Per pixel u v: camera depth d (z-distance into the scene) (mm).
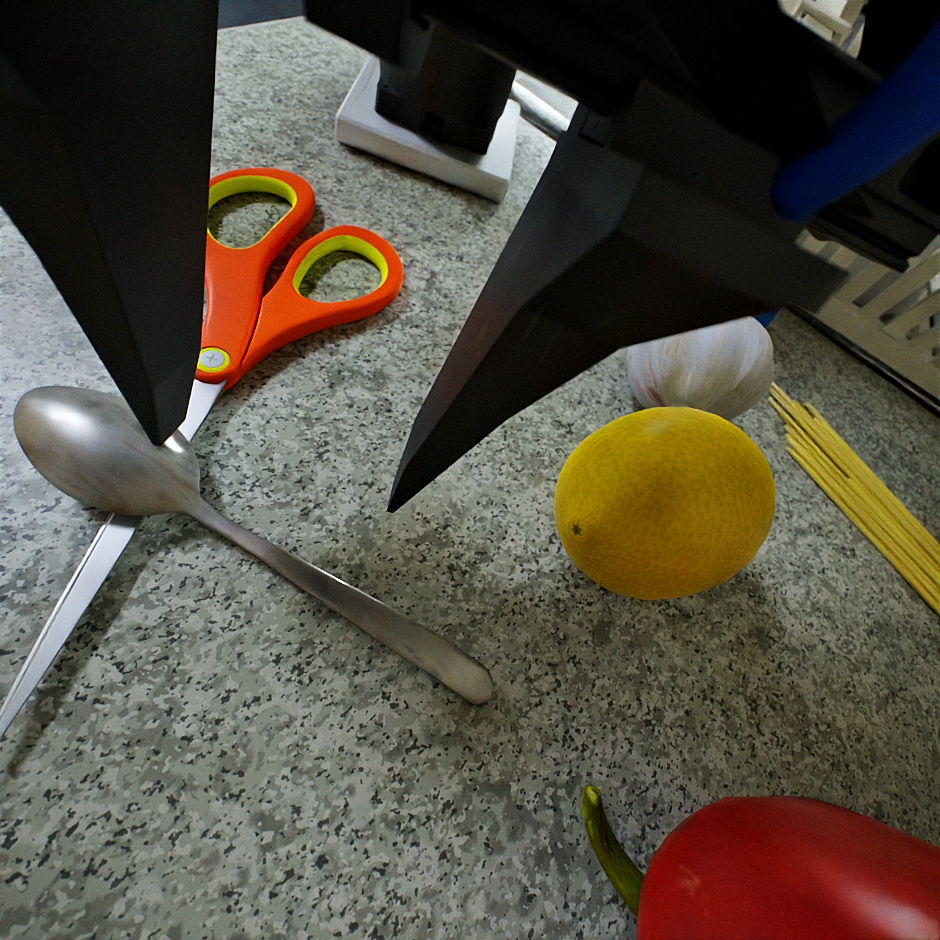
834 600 180
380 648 124
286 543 129
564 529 127
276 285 161
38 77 52
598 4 51
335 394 156
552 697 131
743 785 136
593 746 129
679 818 127
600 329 68
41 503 116
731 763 138
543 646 137
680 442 117
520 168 258
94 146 61
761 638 162
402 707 119
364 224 199
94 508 119
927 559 202
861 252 76
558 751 125
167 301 84
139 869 92
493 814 114
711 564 115
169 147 76
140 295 76
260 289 158
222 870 96
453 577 139
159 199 76
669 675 145
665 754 133
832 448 216
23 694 95
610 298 60
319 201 197
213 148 193
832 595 181
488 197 232
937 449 253
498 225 228
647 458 114
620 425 127
